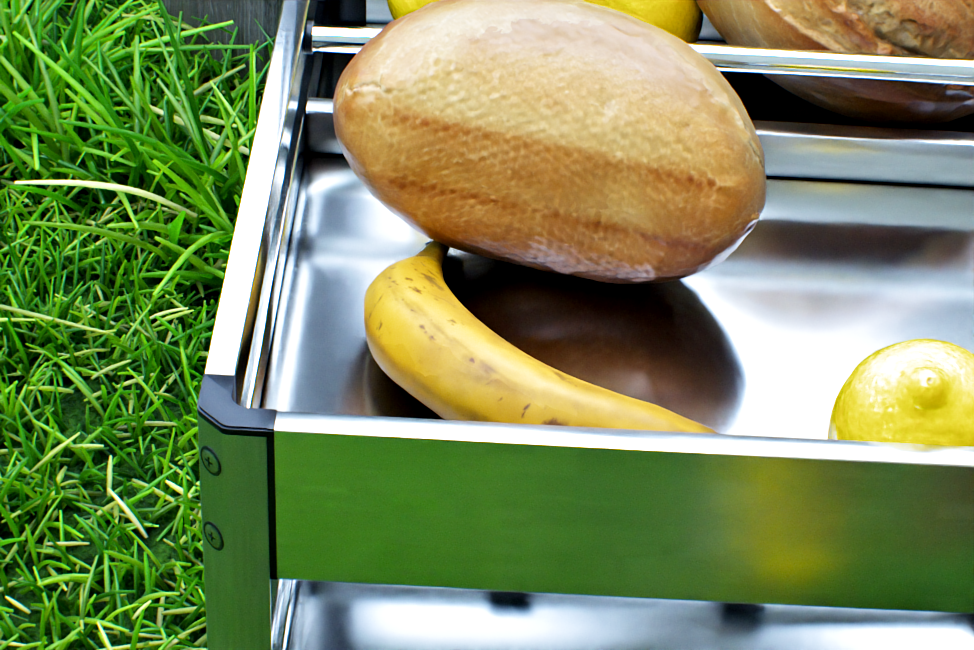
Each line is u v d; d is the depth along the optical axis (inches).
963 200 42.30
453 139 38.10
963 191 42.50
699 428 36.47
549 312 39.64
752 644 44.49
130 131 64.82
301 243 40.80
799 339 39.32
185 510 57.37
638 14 43.24
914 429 33.95
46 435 60.31
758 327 39.52
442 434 33.66
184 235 65.40
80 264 64.76
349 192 41.91
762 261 40.82
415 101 37.98
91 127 64.32
